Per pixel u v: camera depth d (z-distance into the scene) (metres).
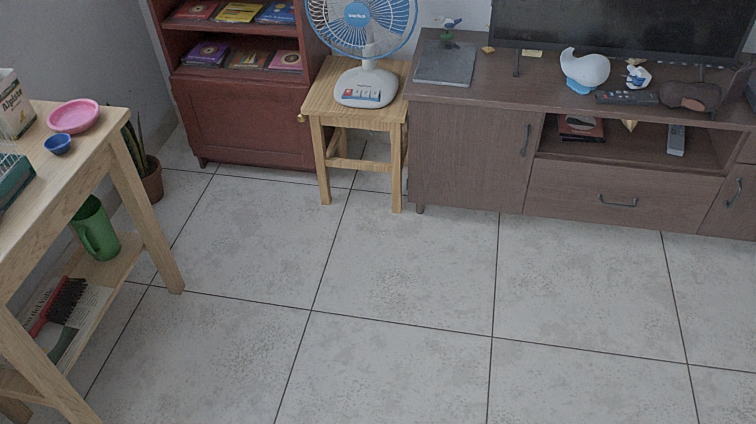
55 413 1.560
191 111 2.058
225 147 2.161
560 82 1.655
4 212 1.139
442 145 1.764
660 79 1.653
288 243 1.990
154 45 2.262
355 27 1.619
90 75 1.913
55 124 1.335
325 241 1.991
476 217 2.048
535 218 2.034
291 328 1.740
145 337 1.732
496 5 1.626
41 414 1.558
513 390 1.569
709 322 1.698
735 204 1.697
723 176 1.642
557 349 1.655
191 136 2.149
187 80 1.959
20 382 1.357
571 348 1.656
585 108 1.560
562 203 1.835
